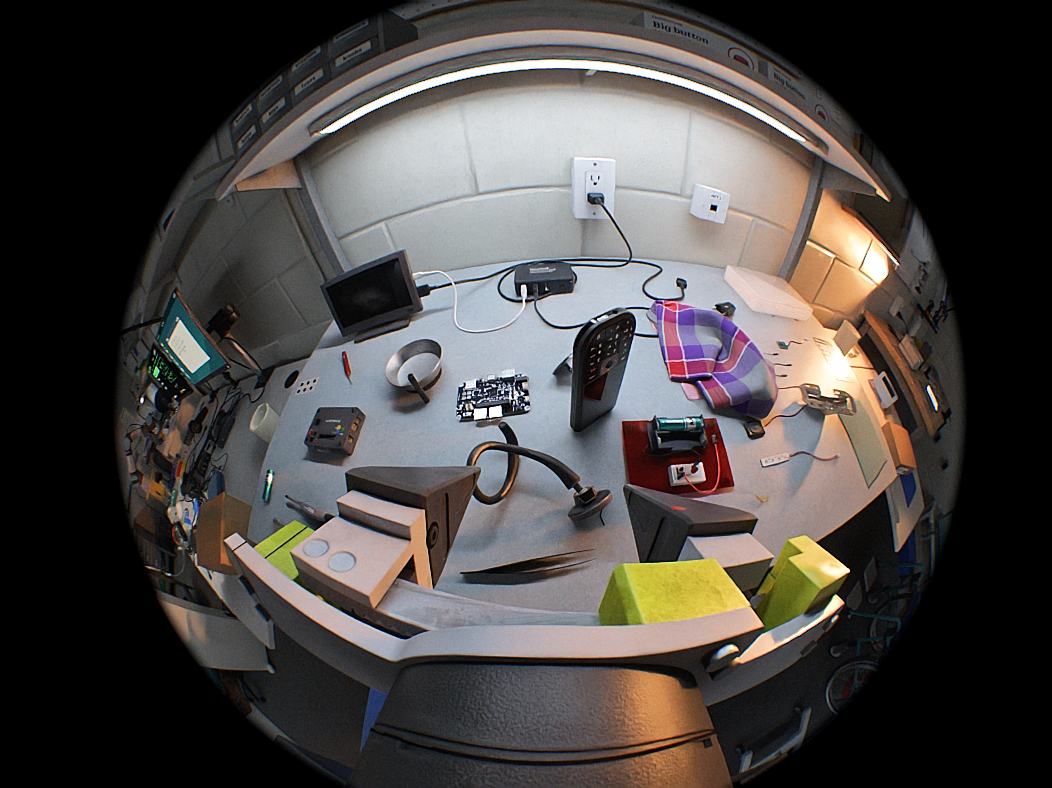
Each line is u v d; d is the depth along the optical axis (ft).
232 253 0.911
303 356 2.200
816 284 1.455
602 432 0.901
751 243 1.352
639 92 0.624
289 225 1.027
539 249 1.604
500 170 1.119
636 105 0.708
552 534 0.727
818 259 1.227
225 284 1.104
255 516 0.727
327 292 1.091
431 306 1.429
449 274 1.649
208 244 0.644
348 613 2.505
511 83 0.627
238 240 0.857
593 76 0.573
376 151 0.844
